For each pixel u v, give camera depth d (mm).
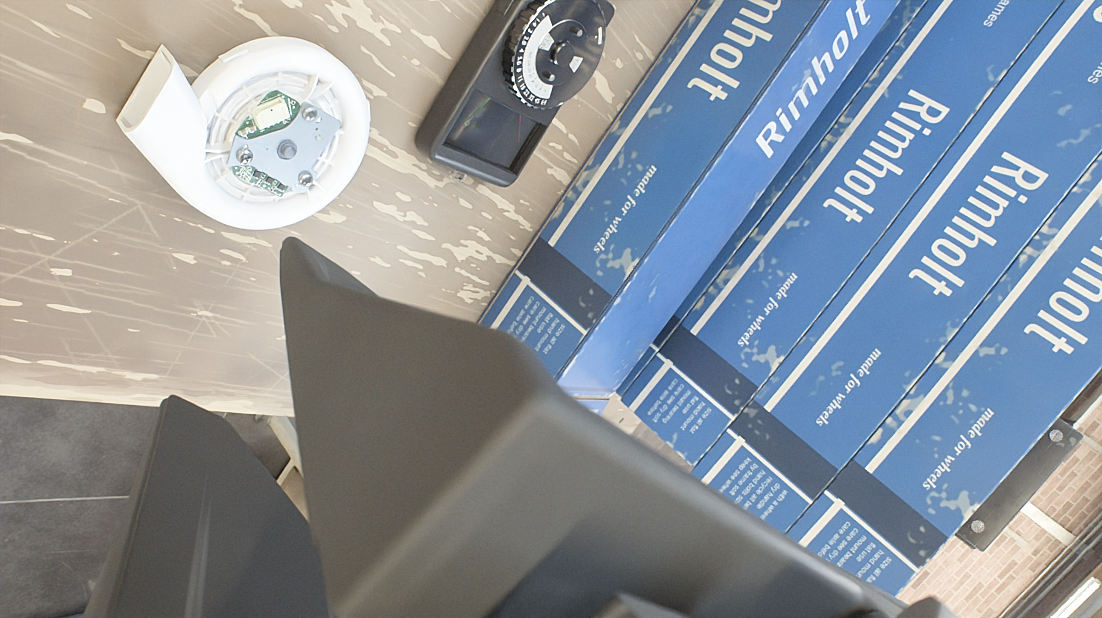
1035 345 361
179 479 94
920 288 399
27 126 196
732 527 51
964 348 381
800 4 347
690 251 412
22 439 1105
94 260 237
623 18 352
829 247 432
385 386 51
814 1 343
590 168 406
